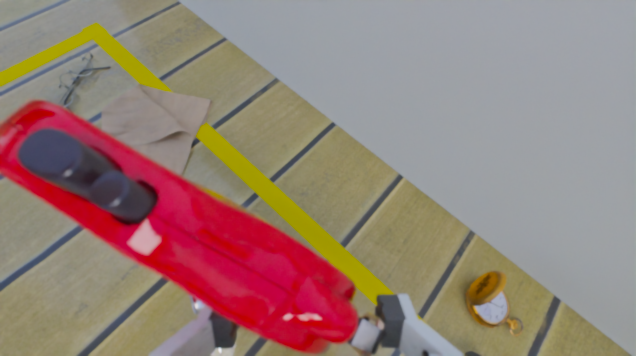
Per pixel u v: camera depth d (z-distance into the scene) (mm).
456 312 363
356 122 422
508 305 359
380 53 310
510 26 214
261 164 419
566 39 197
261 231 92
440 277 378
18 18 484
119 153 82
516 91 242
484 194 347
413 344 124
